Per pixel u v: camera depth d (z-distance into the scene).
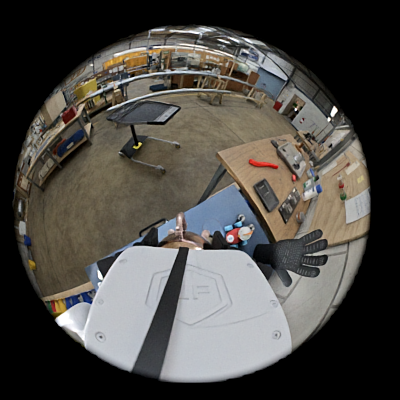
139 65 3.199
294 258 0.215
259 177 0.593
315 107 1.557
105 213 1.236
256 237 0.447
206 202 0.463
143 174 1.474
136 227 1.258
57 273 0.680
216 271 0.060
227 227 0.416
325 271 0.146
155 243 0.135
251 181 0.572
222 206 0.468
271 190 0.560
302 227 0.536
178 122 1.923
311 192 0.533
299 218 0.528
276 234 0.499
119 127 1.734
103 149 1.524
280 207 0.542
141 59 2.740
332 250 0.174
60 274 0.708
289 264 0.224
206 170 1.627
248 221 0.465
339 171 0.357
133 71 3.634
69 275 0.788
